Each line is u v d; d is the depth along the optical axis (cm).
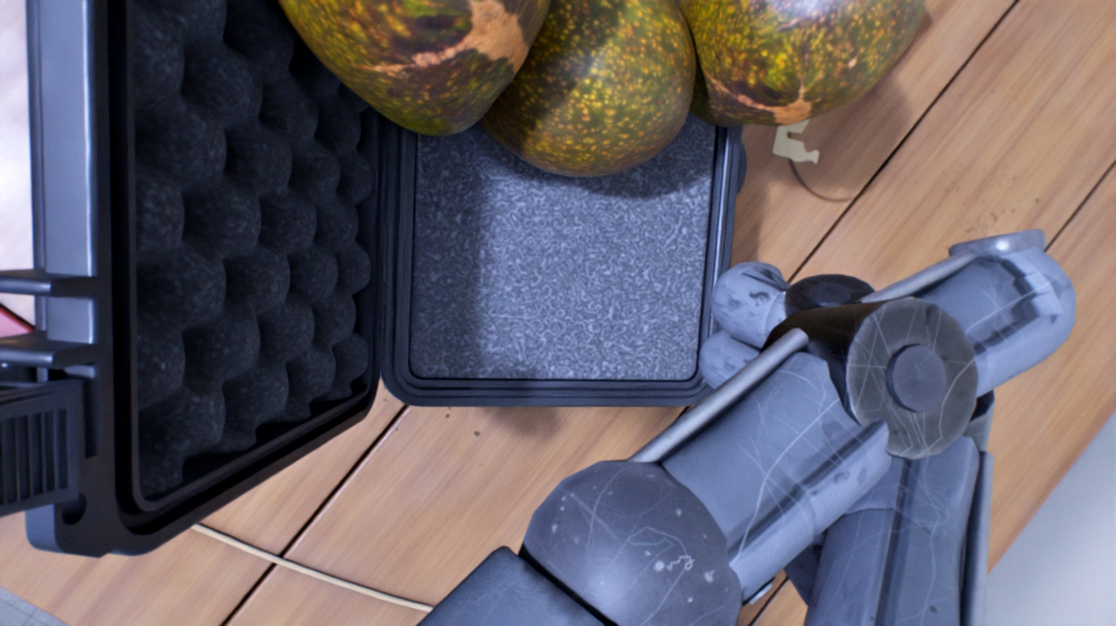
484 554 38.9
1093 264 46.0
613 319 30.7
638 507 5.7
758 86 23.7
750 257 40.2
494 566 5.9
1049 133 43.9
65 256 13.4
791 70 22.7
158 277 16.3
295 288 22.4
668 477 6.1
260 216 18.9
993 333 6.9
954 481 7.5
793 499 6.0
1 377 12.6
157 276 16.2
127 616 35.0
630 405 31.4
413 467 37.3
